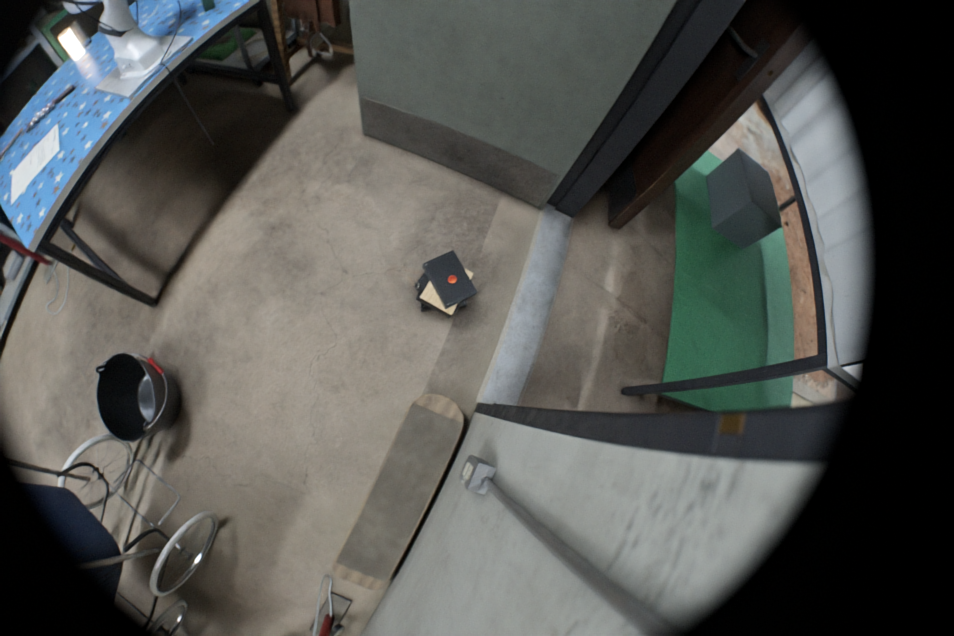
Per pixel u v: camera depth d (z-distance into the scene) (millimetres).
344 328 1205
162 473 921
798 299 1357
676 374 966
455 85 1049
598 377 1179
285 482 980
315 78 1690
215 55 1562
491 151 1259
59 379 975
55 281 1151
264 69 1725
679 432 237
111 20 545
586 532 278
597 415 403
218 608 716
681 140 904
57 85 774
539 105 965
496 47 847
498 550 430
